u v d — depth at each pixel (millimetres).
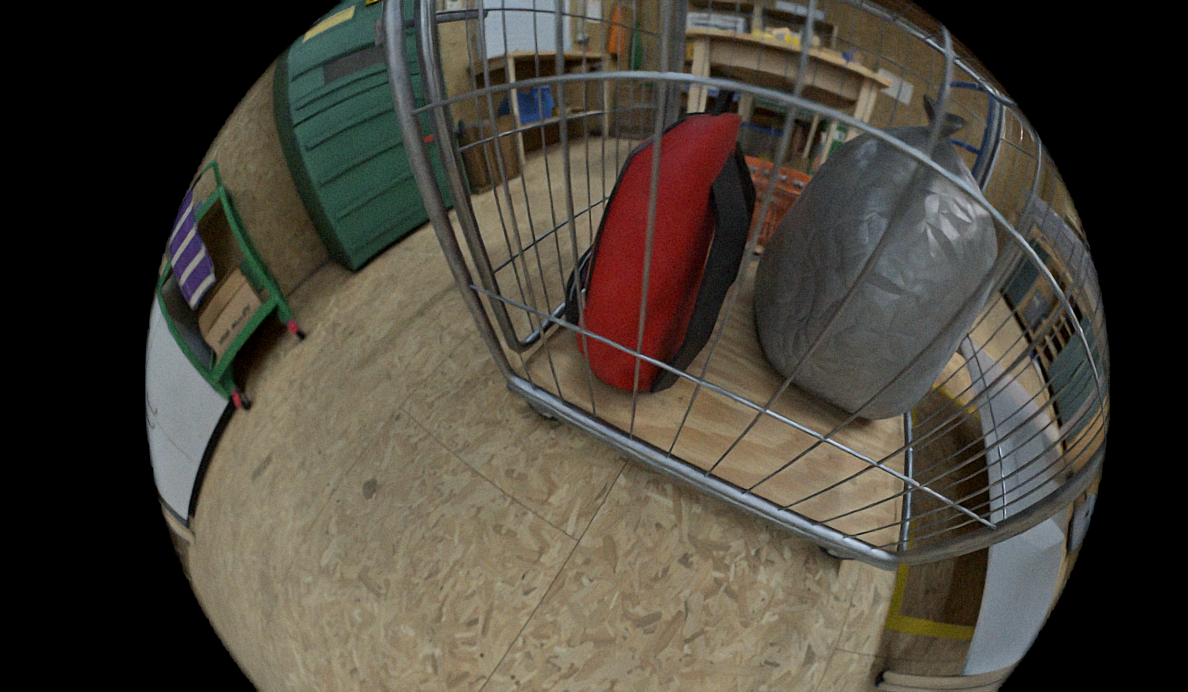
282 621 262
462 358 758
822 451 447
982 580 348
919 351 293
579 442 632
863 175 248
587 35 1636
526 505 549
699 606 448
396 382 706
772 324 489
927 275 232
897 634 351
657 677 371
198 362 306
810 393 497
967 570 387
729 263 303
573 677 367
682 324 432
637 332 368
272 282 658
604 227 280
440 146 208
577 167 1754
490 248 1092
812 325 374
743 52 633
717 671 373
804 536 389
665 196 234
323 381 699
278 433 575
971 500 504
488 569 472
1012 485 301
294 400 650
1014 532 124
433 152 1045
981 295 230
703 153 209
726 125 205
